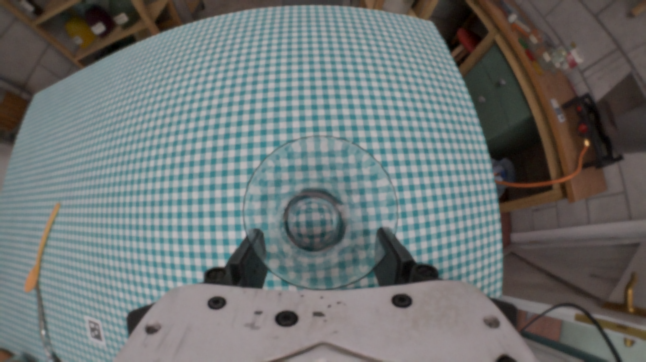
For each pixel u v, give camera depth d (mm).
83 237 207
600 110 322
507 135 813
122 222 229
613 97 265
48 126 231
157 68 290
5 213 164
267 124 283
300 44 321
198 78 291
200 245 241
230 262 85
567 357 500
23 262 156
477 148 313
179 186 253
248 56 307
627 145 254
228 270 82
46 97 244
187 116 275
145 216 237
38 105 236
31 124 222
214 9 1414
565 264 495
